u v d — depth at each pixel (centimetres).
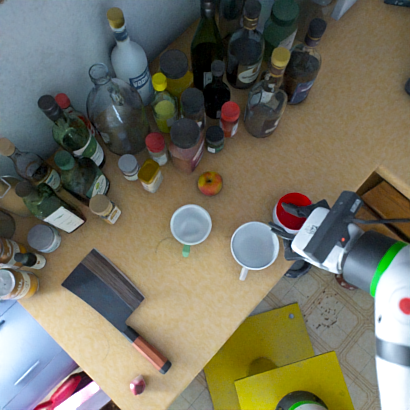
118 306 89.5
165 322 89.6
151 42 98.1
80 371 173.1
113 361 87.7
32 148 90.5
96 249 93.2
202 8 76.3
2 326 113.7
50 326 89.3
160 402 85.9
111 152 98.6
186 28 106.5
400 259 58.7
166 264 92.5
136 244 93.5
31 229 89.0
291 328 176.1
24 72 72.6
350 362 174.3
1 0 36.9
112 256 92.9
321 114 101.1
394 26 107.0
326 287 181.5
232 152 98.8
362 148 99.1
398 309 45.5
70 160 73.6
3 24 62.2
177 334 89.1
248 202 95.9
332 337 176.6
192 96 86.6
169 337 88.9
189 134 82.7
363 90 102.7
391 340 46.0
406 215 107.6
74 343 88.5
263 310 179.1
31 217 94.9
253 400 104.2
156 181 92.6
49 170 86.5
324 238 60.4
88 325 89.4
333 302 180.0
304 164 98.1
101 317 89.8
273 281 91.8
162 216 95.1
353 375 173.1
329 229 60.5
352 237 65.9
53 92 82.7
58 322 89.5
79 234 94.0
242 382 105.2
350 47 105.5
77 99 90.8
